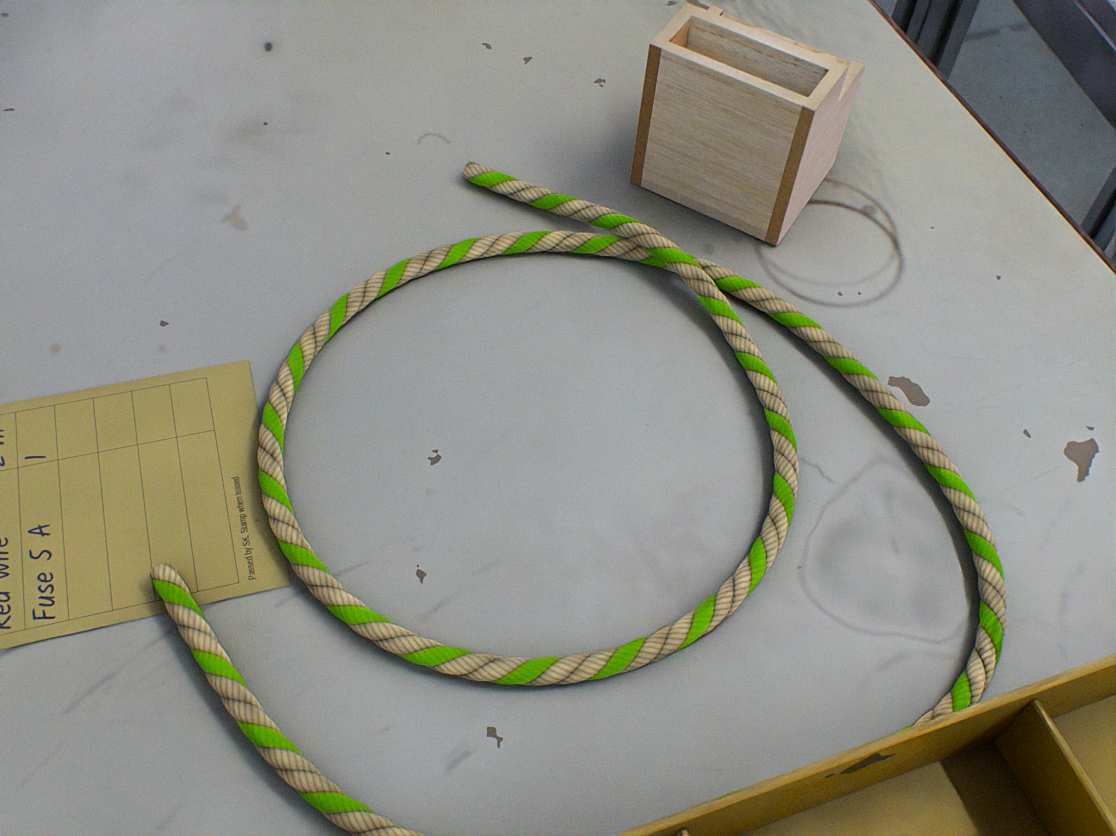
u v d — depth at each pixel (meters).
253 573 0.424
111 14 0.606
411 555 0.434
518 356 0.492
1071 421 0.490
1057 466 0.476
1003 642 0.428
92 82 0.575
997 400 0.494
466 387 0.480
